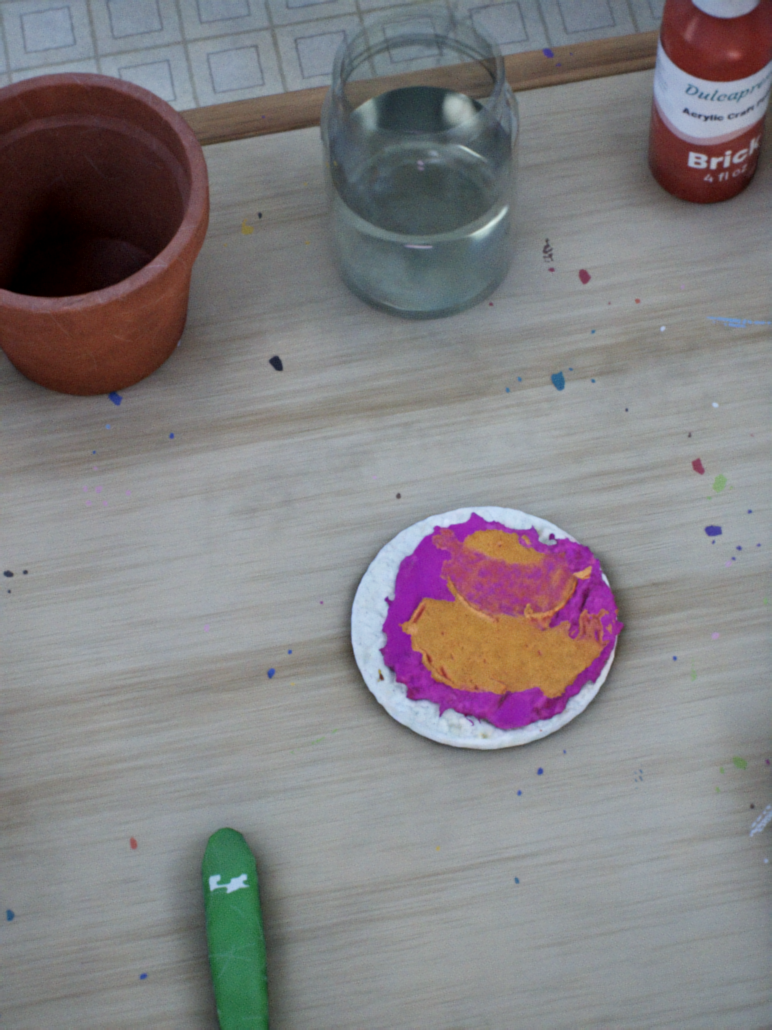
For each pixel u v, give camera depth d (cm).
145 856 89.2
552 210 101.0
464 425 96.6
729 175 99.2
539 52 104.5
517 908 87.8
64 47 213.4
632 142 102.3
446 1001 86.4
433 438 96.4
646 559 93.8
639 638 92.3
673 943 87.1
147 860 89.1
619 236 100.3
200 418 97.2
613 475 95.4
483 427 96.6
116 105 94.7
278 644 92.7
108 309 90.1
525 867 88.5
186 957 87.4
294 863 88.9
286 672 92.2
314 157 102.5
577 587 92.3
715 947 87.0
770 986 86.3
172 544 94.7
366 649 92.0
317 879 88.6
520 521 94.0
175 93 210.8
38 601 93.8
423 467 95.9
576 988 86.5
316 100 103.8
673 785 89.7
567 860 88.6
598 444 96.1
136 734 91.3
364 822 89.5
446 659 91.0
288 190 101.8
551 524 94.0
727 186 99.9
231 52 212.5
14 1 215.8
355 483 95.7
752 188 101.1
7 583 94.2
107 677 92.3
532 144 102.5
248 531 94.9
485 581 92.6
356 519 95.0
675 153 98.5
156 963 87.4
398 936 87.5
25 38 214.0
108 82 94.0
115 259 100.0
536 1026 85.9
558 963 86.9
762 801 89.3
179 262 90.8
